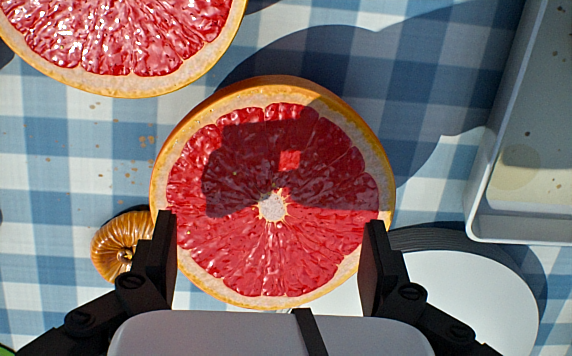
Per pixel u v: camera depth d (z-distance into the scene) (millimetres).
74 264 393
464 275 392
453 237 399
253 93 291
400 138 367
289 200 314
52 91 330
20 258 386
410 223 400
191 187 309
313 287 335
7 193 361
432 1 324
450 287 391
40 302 407
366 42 334
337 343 207
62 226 377
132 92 270
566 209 399
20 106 333
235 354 198
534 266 432
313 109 296
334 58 337
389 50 337
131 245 373
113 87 269
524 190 389
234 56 331
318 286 335
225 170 306
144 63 264
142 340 203
